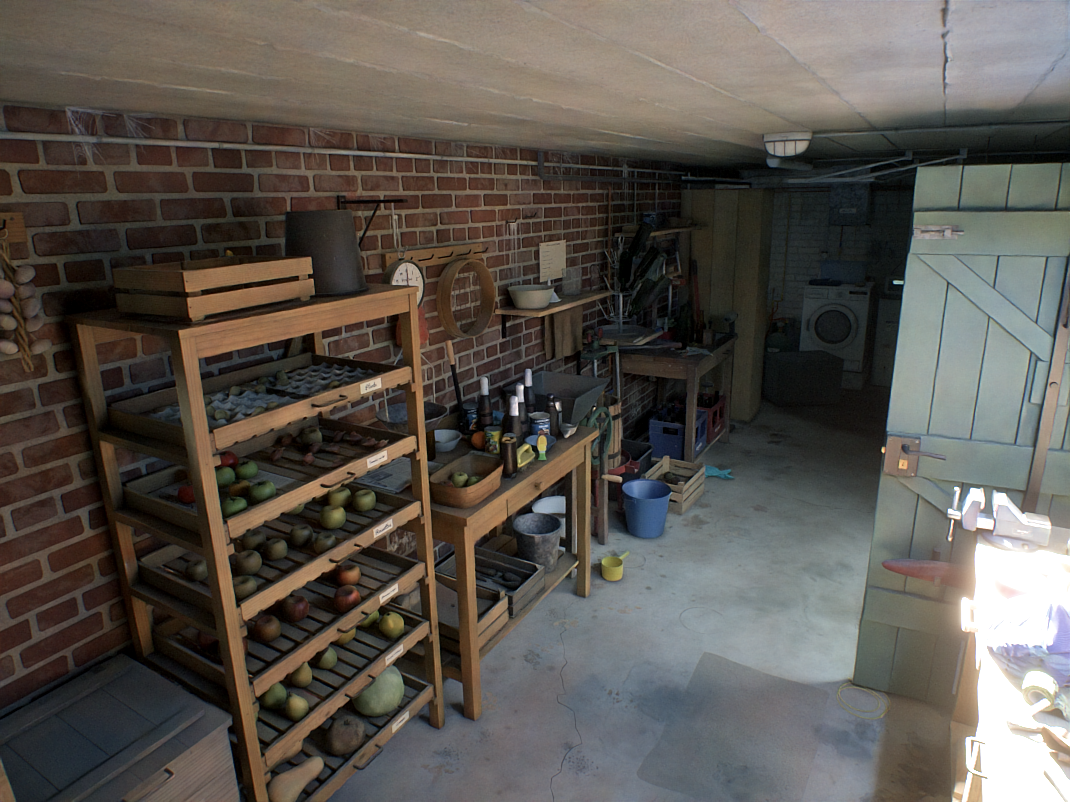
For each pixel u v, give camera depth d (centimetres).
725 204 543.2
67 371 173.2
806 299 677.5
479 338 332.1
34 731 160.5
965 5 94.2
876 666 259.4
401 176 271.9
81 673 184.7
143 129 182.3
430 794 222.0
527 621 313.6
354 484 239.9
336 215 189.4
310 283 178.8
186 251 197.7
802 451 511.5
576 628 307.6
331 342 250.1
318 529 215.4
